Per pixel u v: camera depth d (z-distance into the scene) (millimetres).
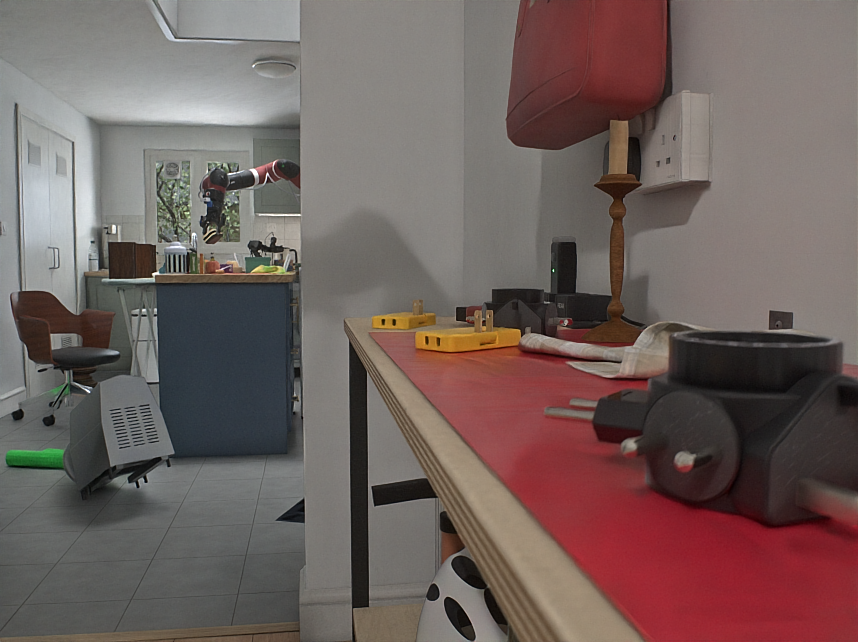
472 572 808
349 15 1761
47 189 5517
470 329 591
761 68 620
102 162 6958
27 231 5111
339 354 1818
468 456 256
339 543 1852
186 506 2904
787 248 592
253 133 7167
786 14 584
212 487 3161
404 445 1861
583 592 148
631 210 883
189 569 2292
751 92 636
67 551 2420
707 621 130
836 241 534
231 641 1846
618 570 154
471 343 555
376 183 1802
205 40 4312
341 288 1806
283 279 3644
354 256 1806
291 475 3354
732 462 183
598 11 691
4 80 4691
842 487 182
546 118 809
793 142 581
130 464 2907
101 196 6979
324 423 1824
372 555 1868
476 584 871
